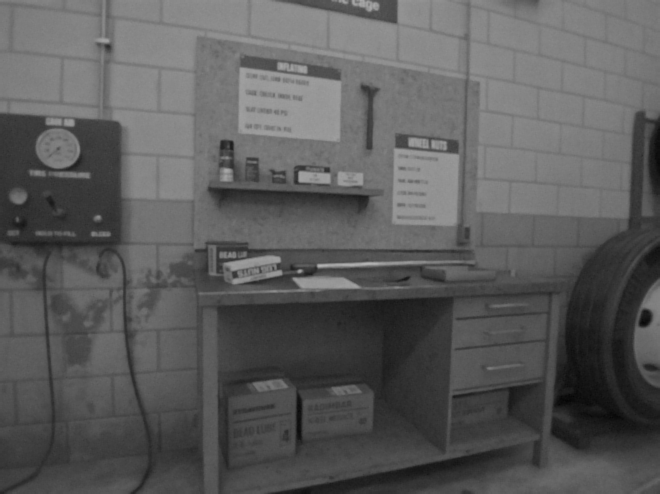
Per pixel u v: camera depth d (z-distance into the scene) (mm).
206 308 1395
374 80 2241
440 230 2434
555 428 2249
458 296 1748
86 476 1789
